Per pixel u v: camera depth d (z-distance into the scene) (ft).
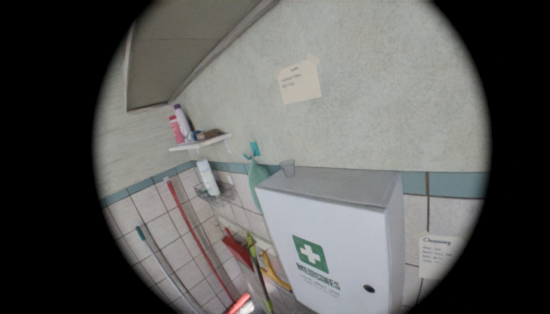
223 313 4.083
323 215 1.054
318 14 1.079
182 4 0.974
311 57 1.217
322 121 1.351
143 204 3.230
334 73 1.160
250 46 1.567
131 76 1.705
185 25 1.230
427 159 0.965
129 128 3.112
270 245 2.627
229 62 1.843
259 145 2.001
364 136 1.176
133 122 3.168
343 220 0.962
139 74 1.754
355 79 1.086
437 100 0.839
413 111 0.935
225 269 4.437
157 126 3.508
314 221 1.129
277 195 1.305
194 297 3.743
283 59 1.386
